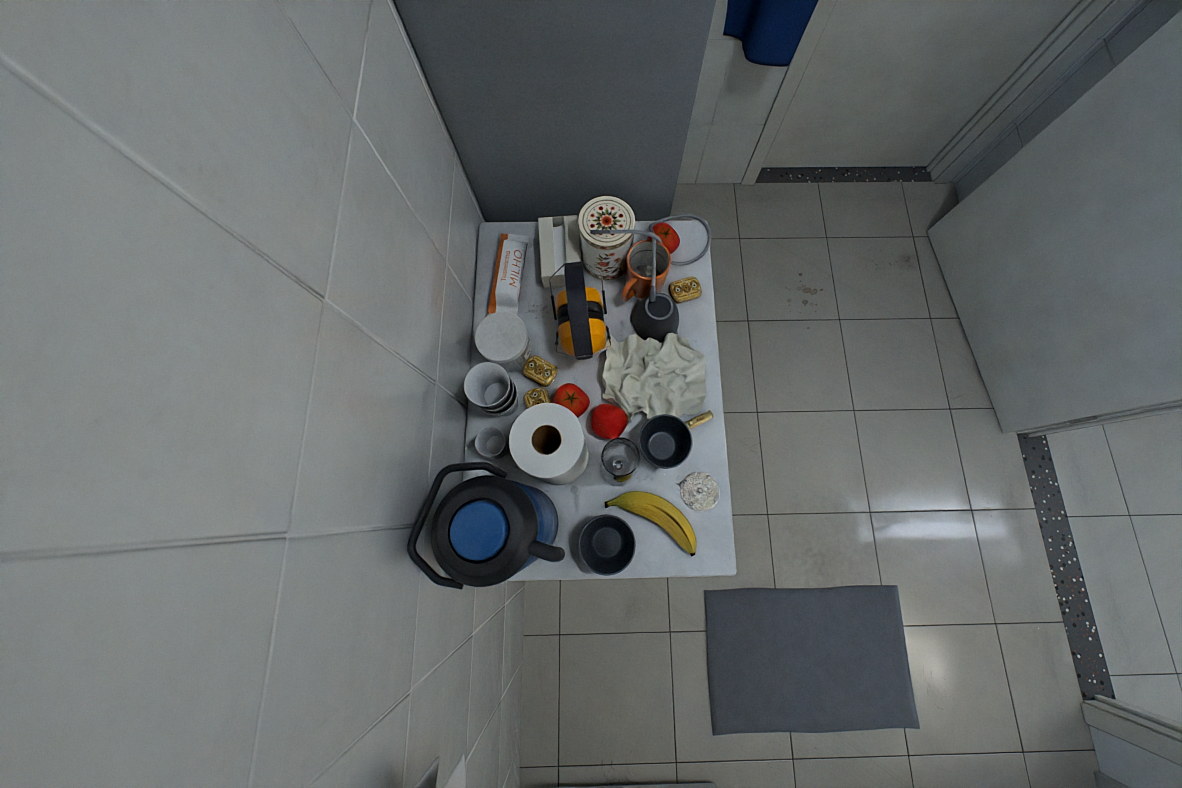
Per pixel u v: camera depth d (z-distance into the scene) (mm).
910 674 1447
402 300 617
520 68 695
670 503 823
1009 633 1481
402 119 626
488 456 785
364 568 511
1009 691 1438
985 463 1622
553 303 875
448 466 599
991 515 1576
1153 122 1108
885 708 1415
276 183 381
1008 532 1562
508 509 569
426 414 694
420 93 690
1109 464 1627
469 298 930
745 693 1421
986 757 1392
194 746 298
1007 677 1450
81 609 236
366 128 530
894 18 1344
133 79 266
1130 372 1231
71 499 232
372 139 543
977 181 1803
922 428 1652
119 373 256
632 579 1508
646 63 691
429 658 692
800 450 1625
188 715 294
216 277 321
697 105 1537
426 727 676
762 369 1702
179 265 293
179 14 296
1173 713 1428
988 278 1609
